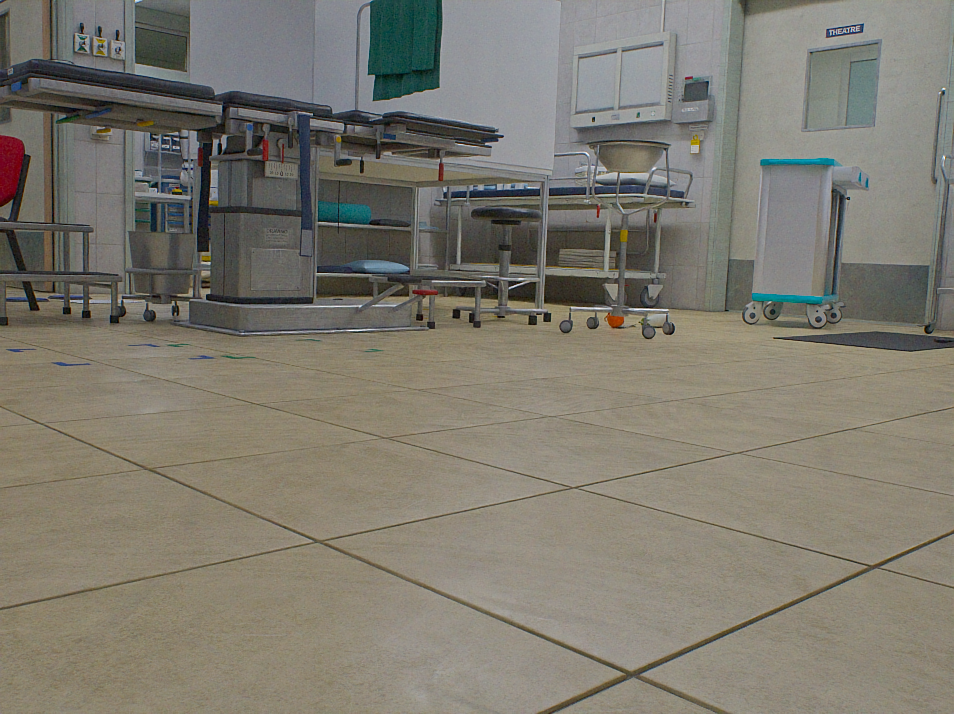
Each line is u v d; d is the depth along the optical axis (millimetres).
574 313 5631
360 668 719
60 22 5475
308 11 4202
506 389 2273
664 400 2189
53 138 5638
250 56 4590
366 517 1130
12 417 1677
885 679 735
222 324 3522
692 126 6502
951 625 853
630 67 6769
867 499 1313
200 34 4958
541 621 826
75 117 3224
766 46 6256
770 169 5026
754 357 3316
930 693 713
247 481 1282
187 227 8901
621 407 2068
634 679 718
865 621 855
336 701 665
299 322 3566
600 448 1599
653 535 1100
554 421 1848
